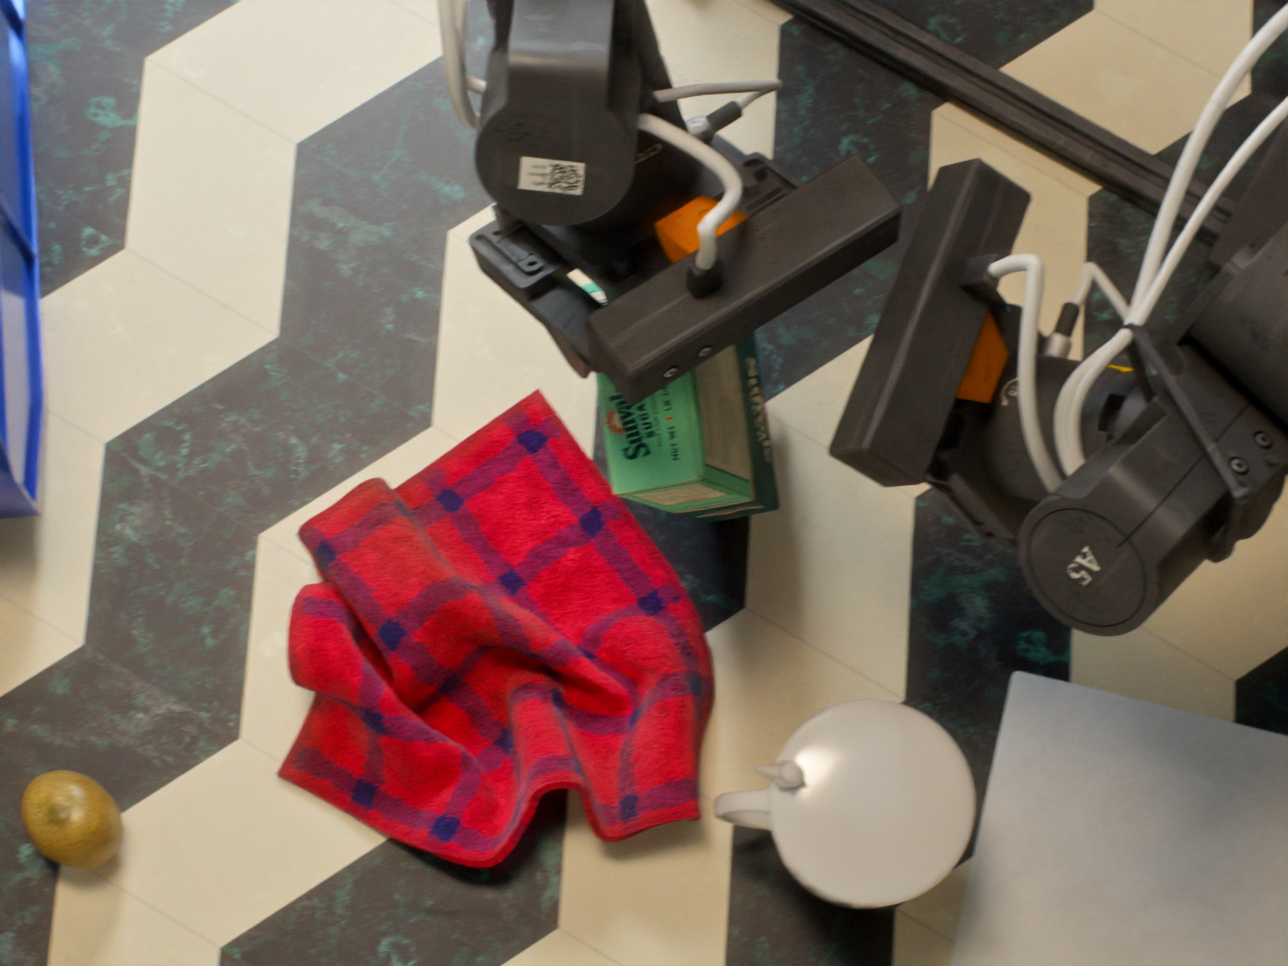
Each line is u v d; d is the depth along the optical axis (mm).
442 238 1514
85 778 1414
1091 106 1533
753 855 1450
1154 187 1503
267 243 1512
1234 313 1127
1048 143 1510
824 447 1493
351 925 1440
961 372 1167
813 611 1475
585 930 1441
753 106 1531
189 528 1480
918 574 1480
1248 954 1442
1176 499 1113
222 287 1507
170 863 1445
